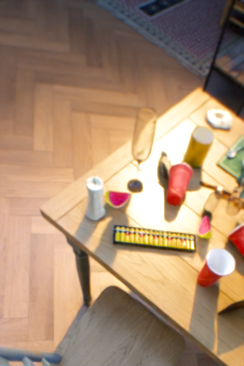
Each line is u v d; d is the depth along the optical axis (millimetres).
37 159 1697
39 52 2004
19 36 2023
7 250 1472
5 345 1317
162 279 725
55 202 743
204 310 718
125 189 799
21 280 1433
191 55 2306
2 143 1689
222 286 751
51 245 1527
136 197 797
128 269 717
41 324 1379
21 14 2112
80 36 2143
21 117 1781
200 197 840
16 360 556
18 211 1559
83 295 1314
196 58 2305
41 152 1719
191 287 733
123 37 2234
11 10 2111
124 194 750
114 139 1862
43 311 1402
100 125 1881
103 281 1512
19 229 1524
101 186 651
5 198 1571
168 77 2173
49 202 740
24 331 1354
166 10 2461
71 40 2109
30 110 1813
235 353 695
